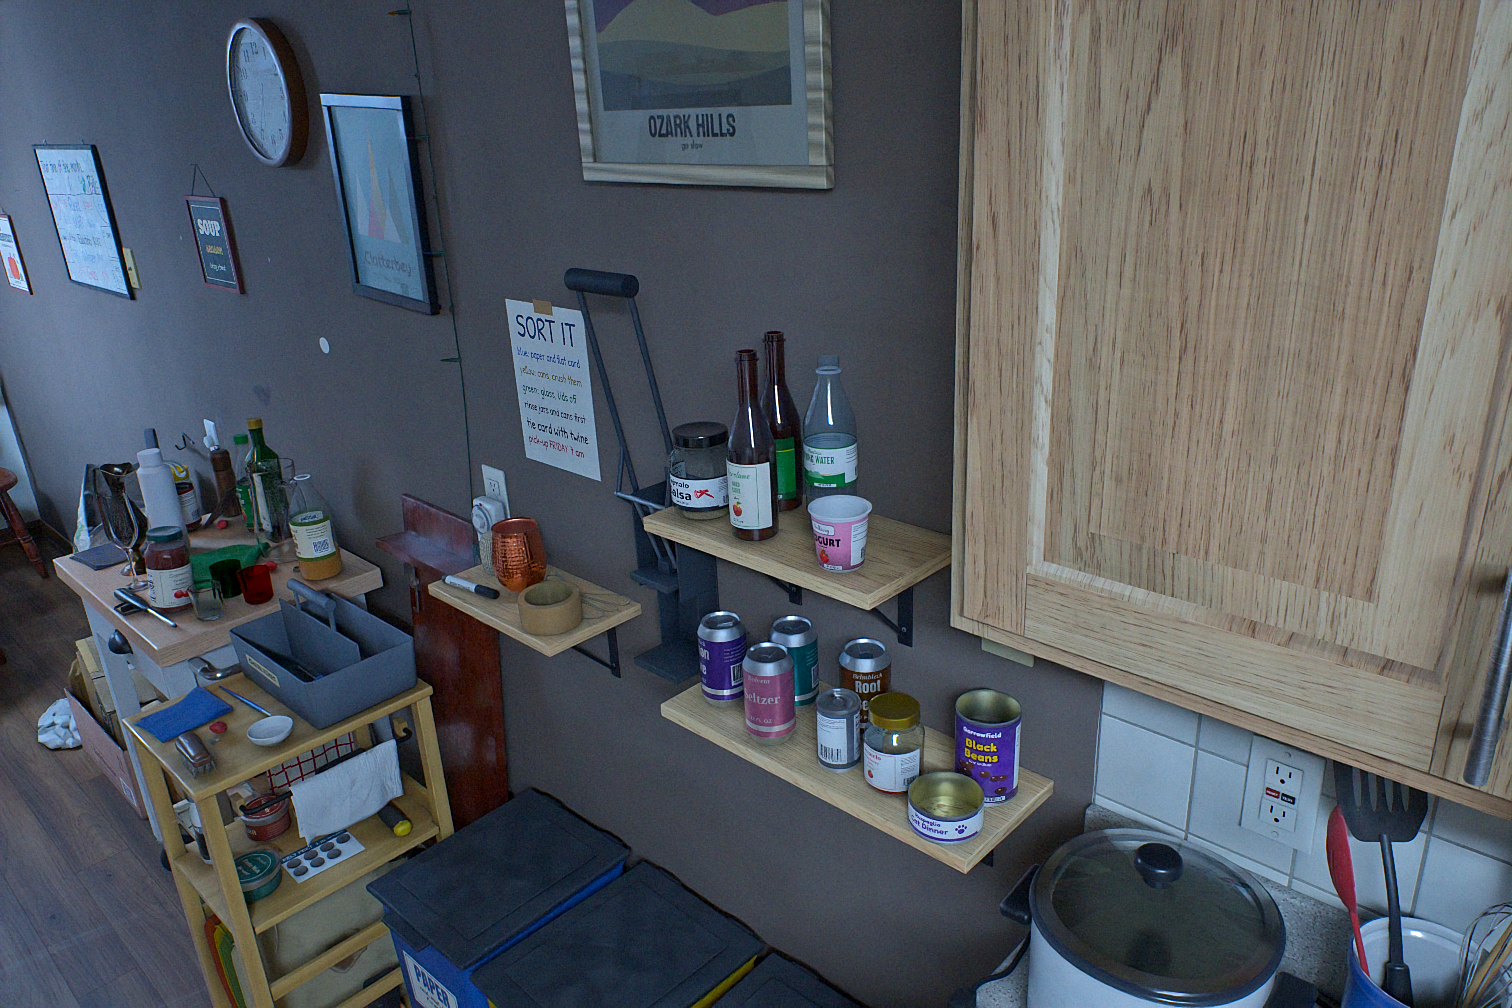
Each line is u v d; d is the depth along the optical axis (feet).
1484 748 1.975
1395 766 2.307
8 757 10.895
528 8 5.084
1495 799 2.186
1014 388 2.610
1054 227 2.431
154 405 10.926
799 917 5.735
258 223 7.895
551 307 5.654
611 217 5.113
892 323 4.144
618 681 6.300
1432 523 2.074
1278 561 2.289
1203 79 2.110
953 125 3.712
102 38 8.955
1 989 7.982
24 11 10.124
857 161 4.035
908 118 3.827
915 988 5.236
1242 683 2.425
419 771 8.870
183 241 9.038
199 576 7.608
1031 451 2.630
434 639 7.521
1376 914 3.496
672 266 4.917
